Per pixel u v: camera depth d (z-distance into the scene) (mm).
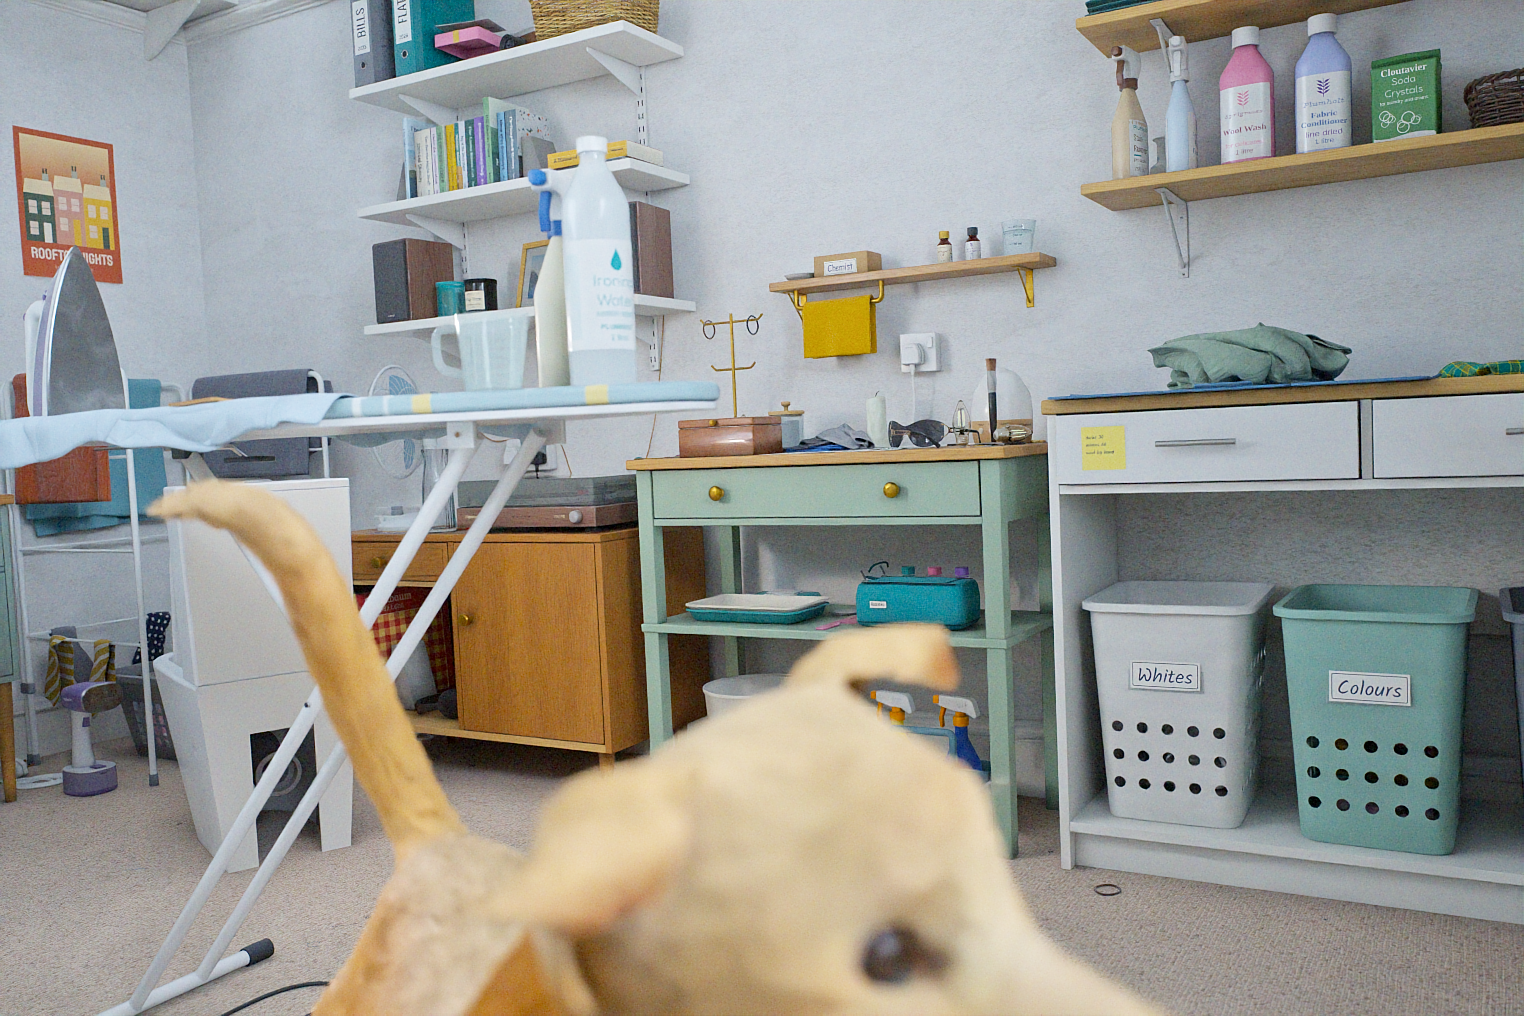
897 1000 375
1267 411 2029
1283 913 2029
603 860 336
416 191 3305
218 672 2440
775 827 385
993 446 2314
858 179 2841
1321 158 2150
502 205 3206
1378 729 2026
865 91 2817
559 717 2818
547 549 2800
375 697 861
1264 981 1787
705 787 391
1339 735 2058
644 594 2715
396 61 3181
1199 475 2090
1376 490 2330
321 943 2082
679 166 3078
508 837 2608
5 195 3476
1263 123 2276
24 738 3487
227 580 2446
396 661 1652
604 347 1352
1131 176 2377
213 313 3996
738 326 3028
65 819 2889
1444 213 2268
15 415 3333
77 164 3653
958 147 2718
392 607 3272
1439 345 2288
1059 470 2208
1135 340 2559
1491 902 1962
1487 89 2221
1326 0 2243
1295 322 2406
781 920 372
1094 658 2421
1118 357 2579
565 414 1313
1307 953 1874
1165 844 2211
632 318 1378
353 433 1825
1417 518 2299
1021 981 387
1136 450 2139
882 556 2880
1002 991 384
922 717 2846
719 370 2926
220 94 3903
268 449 3679
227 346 3974
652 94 3103
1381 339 2334
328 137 3680
